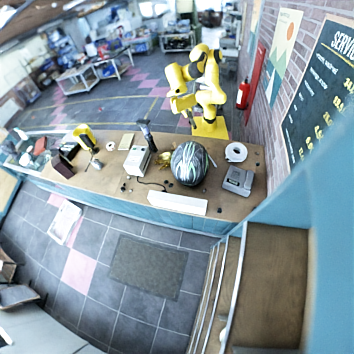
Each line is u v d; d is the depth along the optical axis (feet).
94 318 4.515
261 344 0.976
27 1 3.835
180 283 5.062
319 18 1.114
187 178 3.015
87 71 18.138
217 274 3.115
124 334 4.193
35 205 7.505
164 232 6.113
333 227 0.407
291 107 2.187
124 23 18.671
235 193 3.306
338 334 0.228
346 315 0.234
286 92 2.477
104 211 6.852
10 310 3.386
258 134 4.515
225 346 1.021
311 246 1.319
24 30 10.396
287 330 0.991
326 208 0.468
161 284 5.102
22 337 2.642
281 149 2.713
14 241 6.420
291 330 0.981
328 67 1.127
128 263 5.596
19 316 3.402
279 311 1.112
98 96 12.721
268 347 0.944
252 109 5.543
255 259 1.430
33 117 13.710
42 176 4.326
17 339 2.464
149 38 16.138
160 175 3.755
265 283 1.288
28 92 16.555
